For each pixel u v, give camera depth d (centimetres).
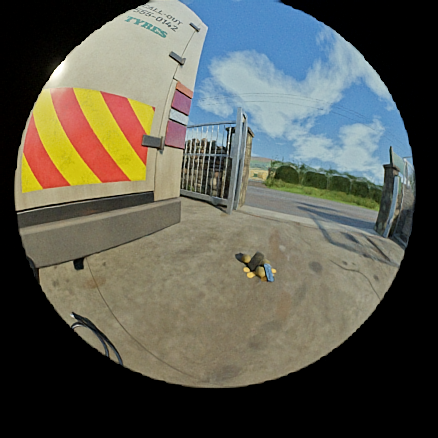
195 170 279.0
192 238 118.5
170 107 55.0
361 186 498.2
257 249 107.4
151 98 43.1
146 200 55.6
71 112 14.6
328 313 22.0
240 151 204.2
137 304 36.5
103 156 32.9
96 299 24.4
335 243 101.3
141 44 20.9
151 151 52.6
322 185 708.2
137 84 33.8
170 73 45.1
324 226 159.8
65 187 20.2
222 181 245.3
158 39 25.1
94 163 30.1
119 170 40.4
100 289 32.8
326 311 24.5
